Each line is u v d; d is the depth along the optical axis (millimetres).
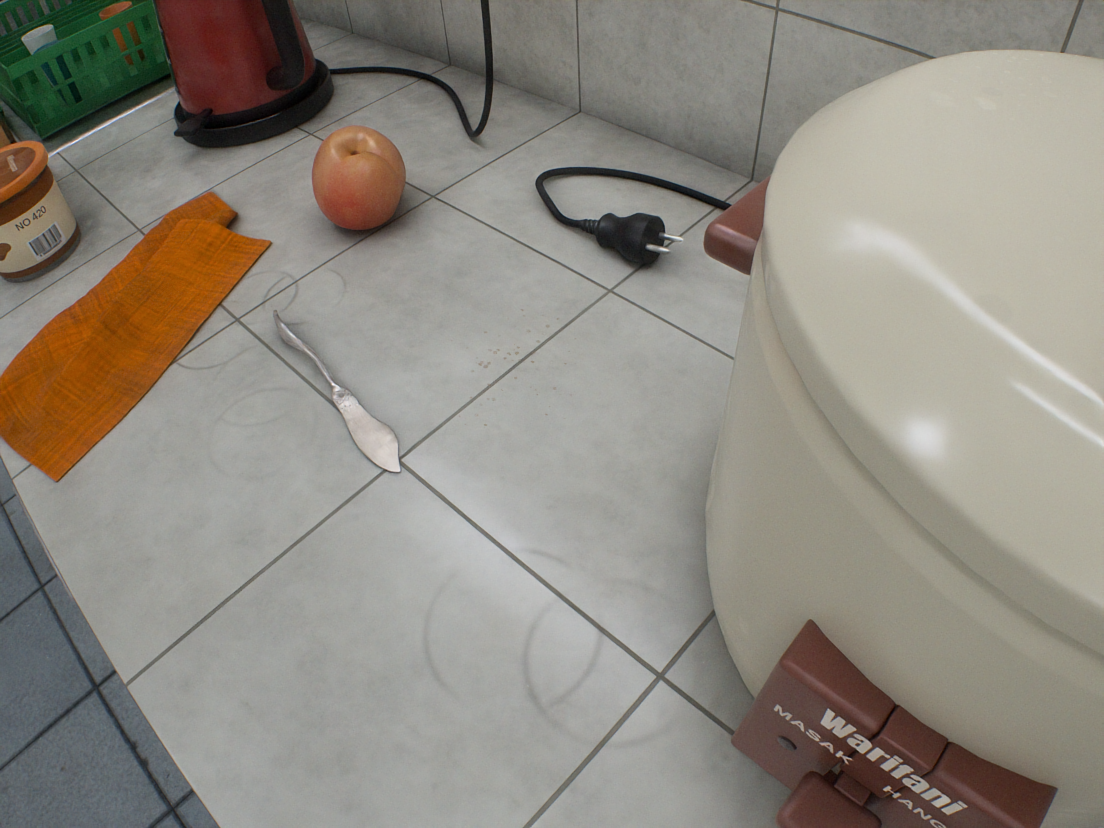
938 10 406
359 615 363
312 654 350
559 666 342
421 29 775
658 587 366
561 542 386
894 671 185
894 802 207
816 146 208
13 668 1199
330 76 748
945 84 210
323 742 321
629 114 649
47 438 450
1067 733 150
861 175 181
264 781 309
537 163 631
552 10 629
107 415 460
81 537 399
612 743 317
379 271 543
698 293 509
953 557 149
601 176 612
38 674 1193
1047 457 129
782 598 226
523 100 712
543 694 333
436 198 603
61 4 977
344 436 440
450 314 507
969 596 148
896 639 177
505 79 734
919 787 189
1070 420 128
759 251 227
